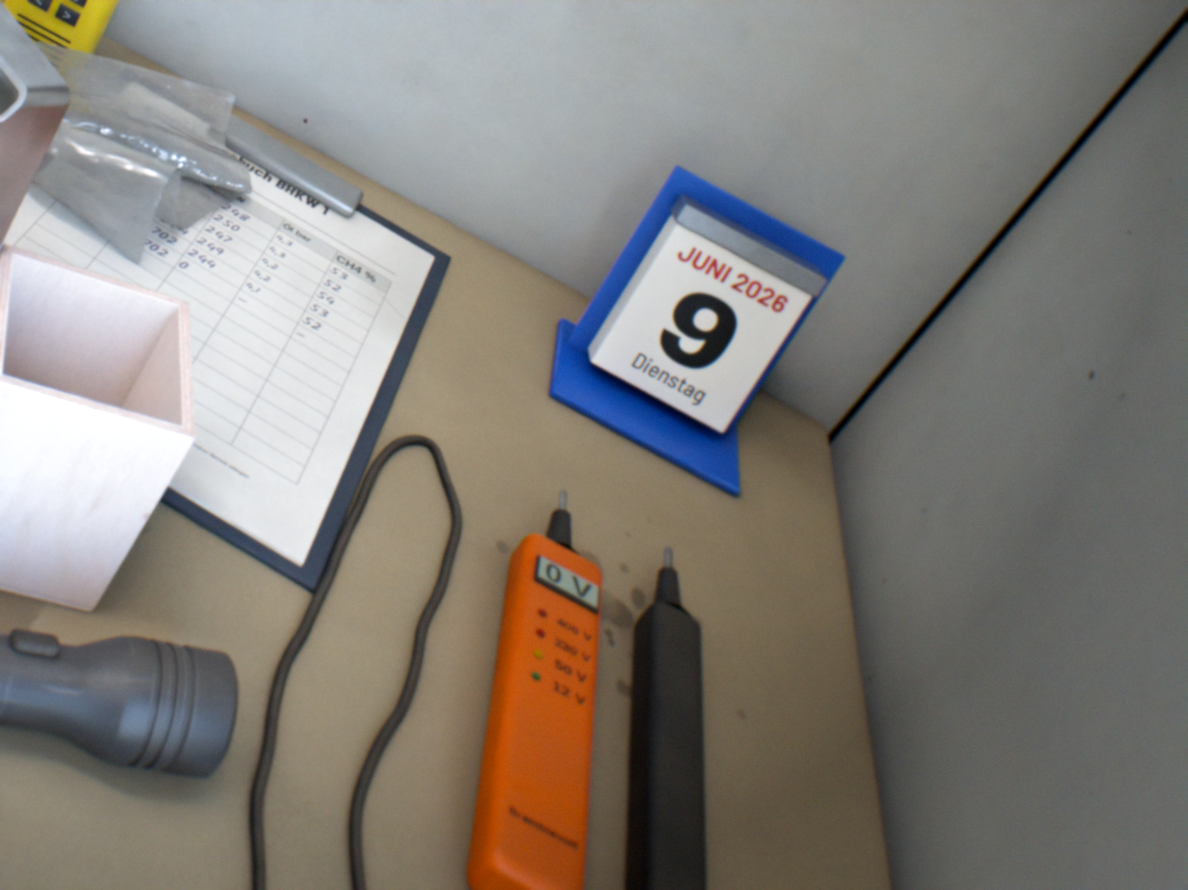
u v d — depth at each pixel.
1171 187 0.825
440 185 1.033
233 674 0.594
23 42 0.620
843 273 0.998
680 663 0.744
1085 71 0.920
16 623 0.628
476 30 0.988
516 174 1.019
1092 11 0.906
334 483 0.771
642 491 0.887
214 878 0.575
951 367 0.945
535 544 0.770
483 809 0.636
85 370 0.681
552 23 0.976
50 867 0.551
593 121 0.994
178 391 0.627
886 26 0.934
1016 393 0.862
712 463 0.929
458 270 0.993
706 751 0.740
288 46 1.019
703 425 0.959
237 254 0.893
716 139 0.982
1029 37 0.919
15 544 0.625
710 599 0.834
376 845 0.617
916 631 0.833
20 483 0.609
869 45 0.940
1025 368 0.867
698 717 0.720
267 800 0.612
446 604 0.744
